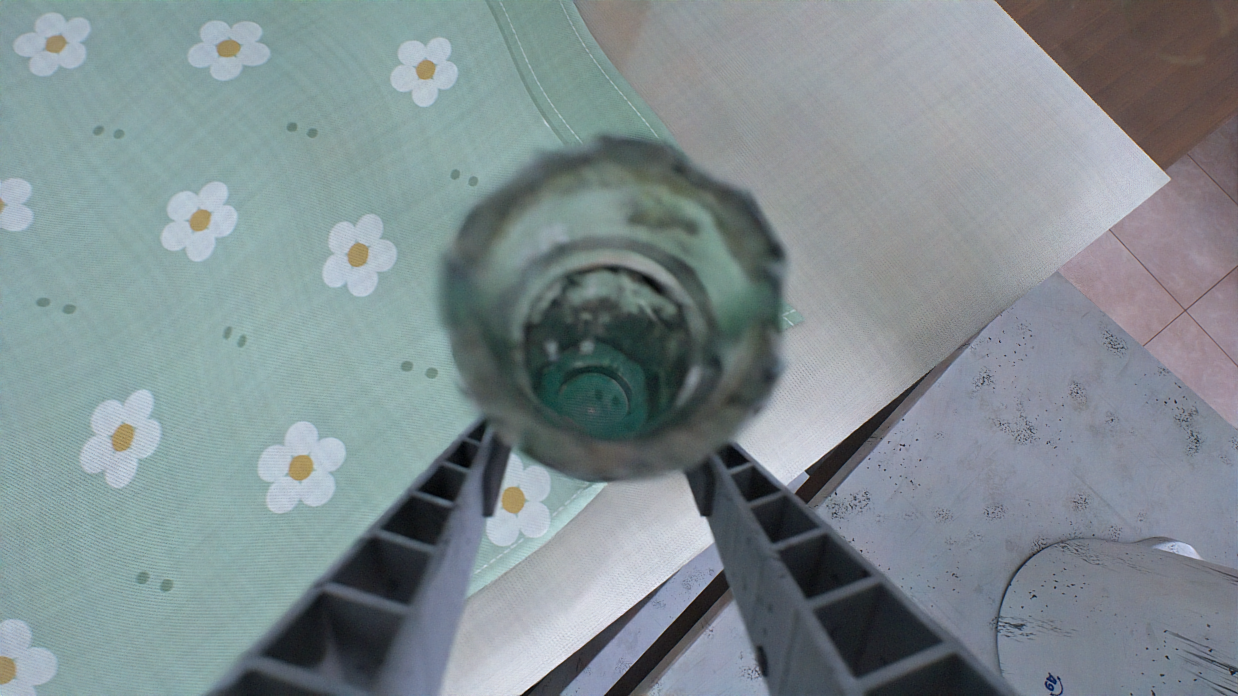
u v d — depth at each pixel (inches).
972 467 12.88
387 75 8.56
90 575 6.97
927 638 2.06
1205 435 13.21
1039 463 12.95
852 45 9.01
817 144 8.59
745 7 9.11
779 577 2.31
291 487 7.26
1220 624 9.05
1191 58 9.66
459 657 6.99
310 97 8.44
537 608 7.15
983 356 13.45
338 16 8.75
